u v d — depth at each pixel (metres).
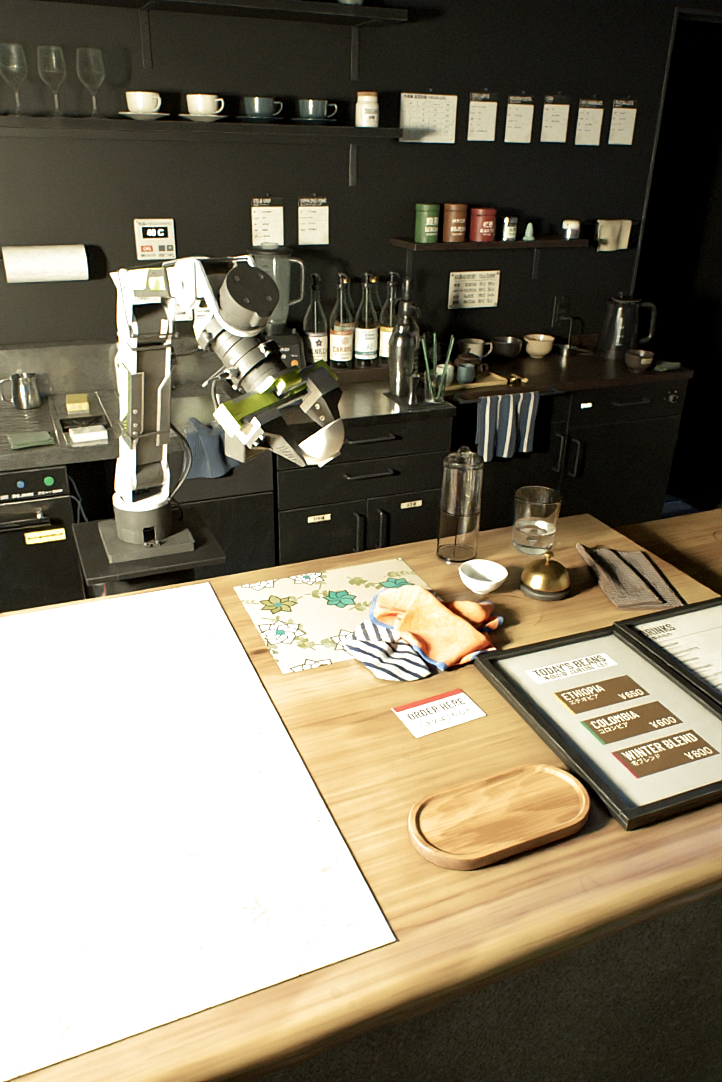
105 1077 0.623
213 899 0.768
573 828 0.846
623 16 2.902
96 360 2.615
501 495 2.990
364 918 0.753
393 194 2.841
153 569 1.341
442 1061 0.872
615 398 3.013
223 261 0.979
